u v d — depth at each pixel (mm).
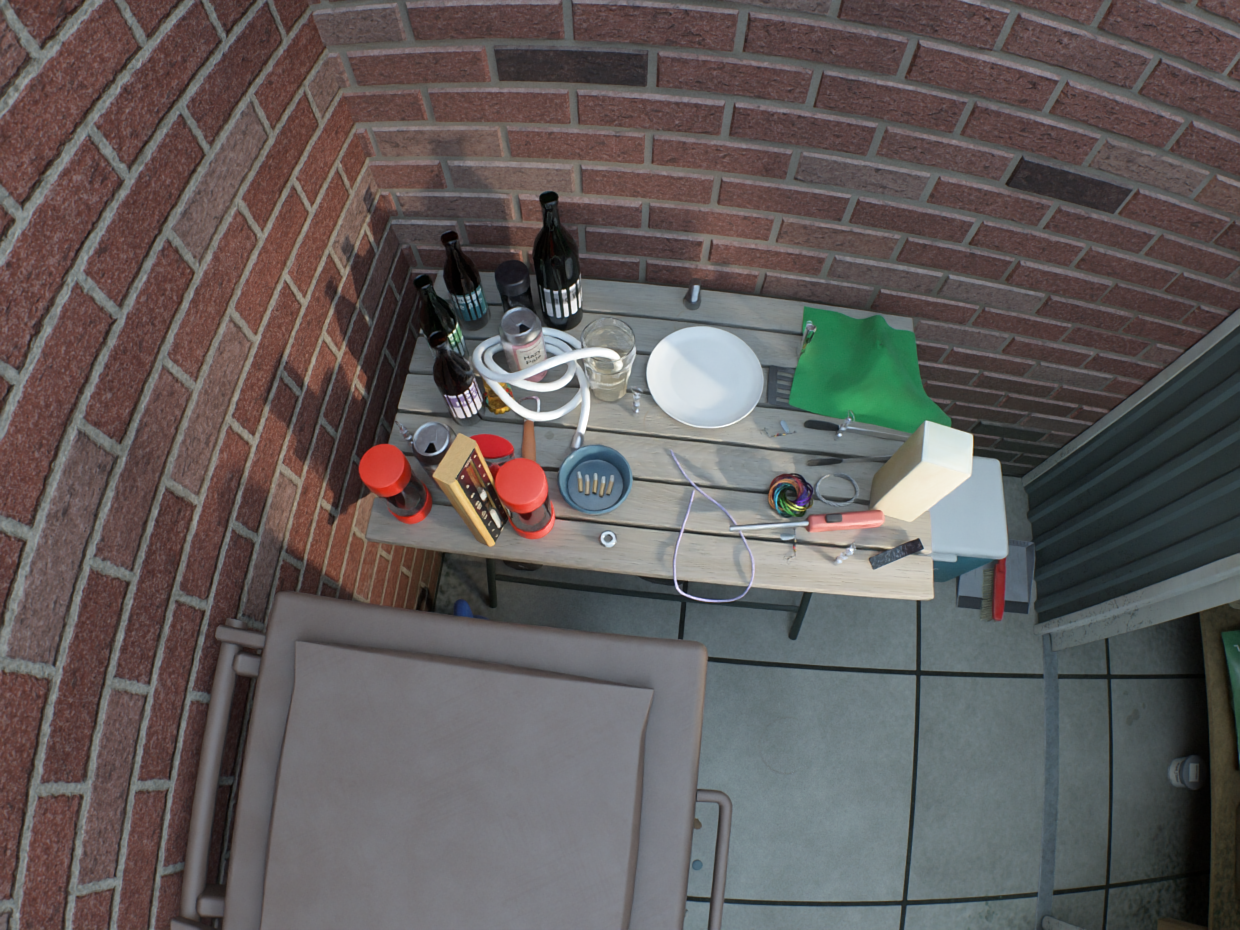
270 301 804
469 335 1170
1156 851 1364
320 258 919
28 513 444
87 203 462
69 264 457
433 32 771
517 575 1730
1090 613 1390
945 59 704
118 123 474
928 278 1113
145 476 600
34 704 447
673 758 635
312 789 601
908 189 932
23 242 402
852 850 1440
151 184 539
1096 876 1357
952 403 1514
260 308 783
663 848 600
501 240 1185
